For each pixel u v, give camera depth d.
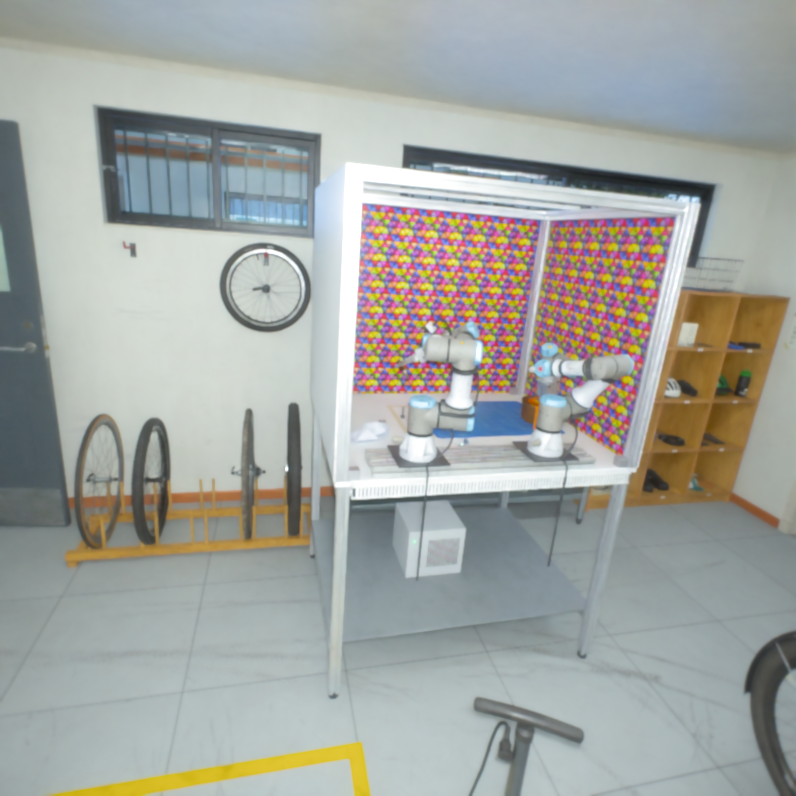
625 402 1.940
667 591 2.628
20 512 2.711
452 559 2.247
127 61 2.375
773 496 3.385
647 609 2.481
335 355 1.535
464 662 2.081
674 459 3.632
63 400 2.774
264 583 2.453
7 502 2.688
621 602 2.517
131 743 1.656
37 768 1.560
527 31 1.755
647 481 3.560
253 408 3.035
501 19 1.679
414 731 1.772
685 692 2.020
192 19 1.878
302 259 2.841
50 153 2.425
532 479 1.744
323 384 1.868
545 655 2.150
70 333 2.681
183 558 2.589
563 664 2.110
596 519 3.288
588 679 2.045
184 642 2.071
